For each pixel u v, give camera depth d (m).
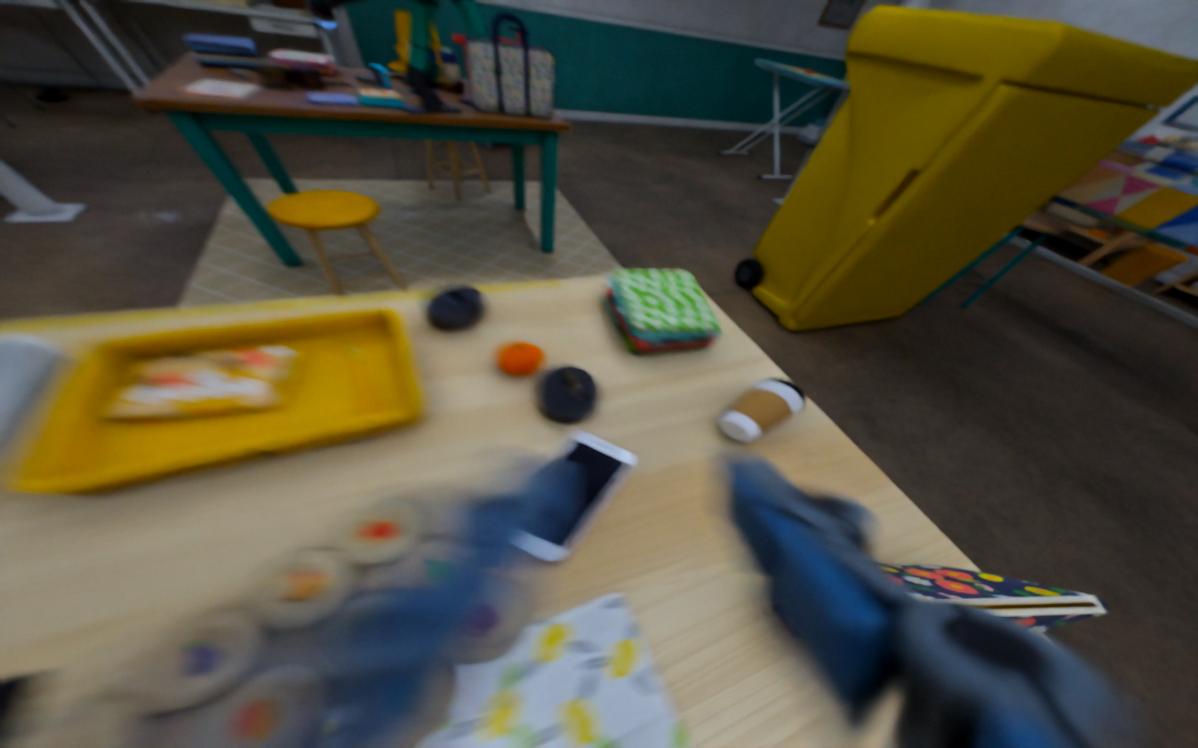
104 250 1.636
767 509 0.074
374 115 1.298
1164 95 1.174
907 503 0.439
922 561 0.392
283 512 0.342
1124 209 1.529
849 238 1.491
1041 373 1.949
